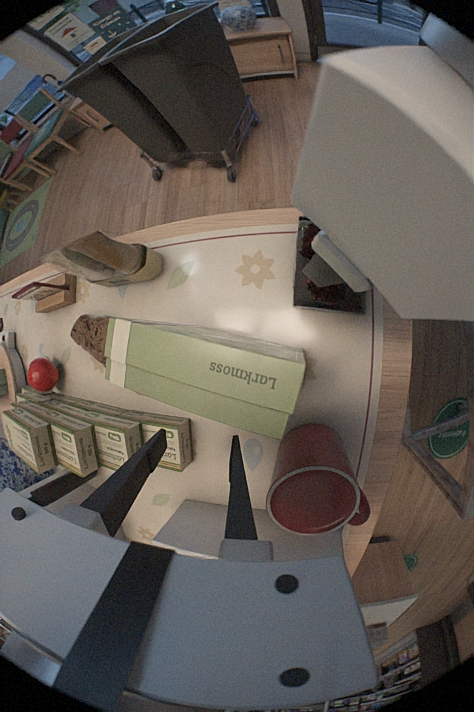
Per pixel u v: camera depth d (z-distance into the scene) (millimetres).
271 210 255
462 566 679
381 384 233
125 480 97
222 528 238
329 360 248
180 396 136
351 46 533
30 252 1554
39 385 306
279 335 261
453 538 757
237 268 269
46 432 220
